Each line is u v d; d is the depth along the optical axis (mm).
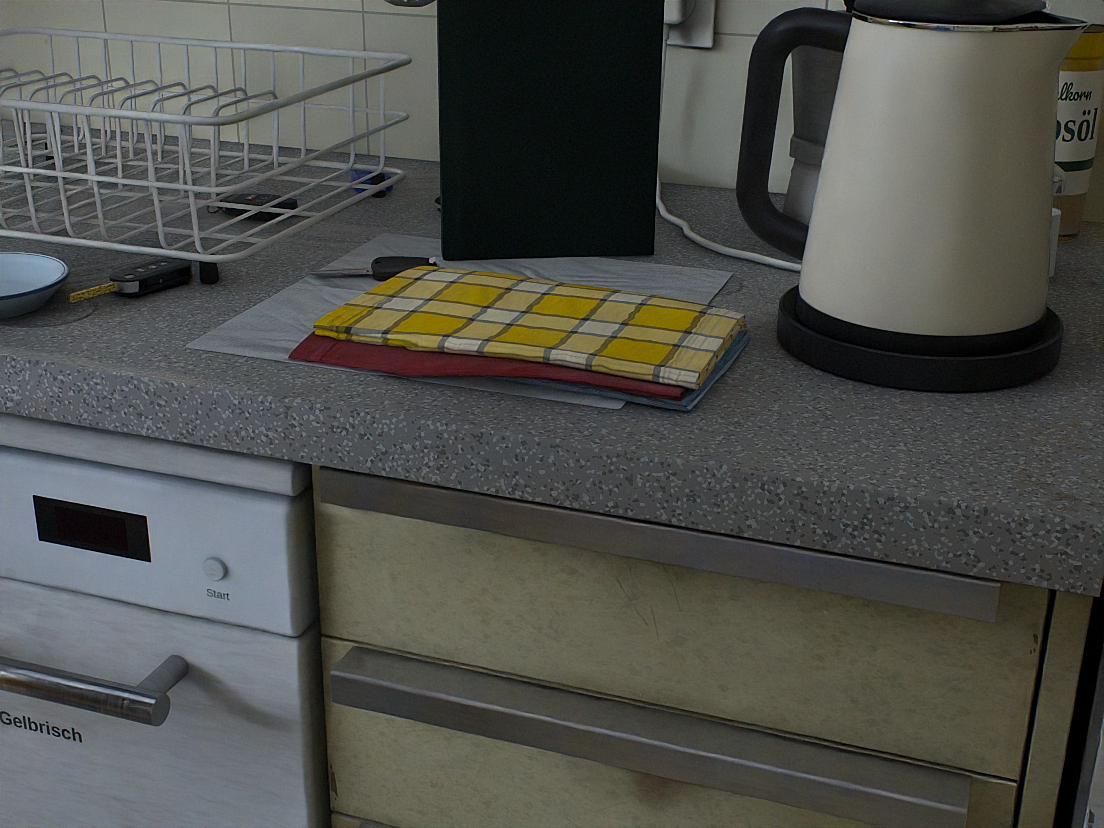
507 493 820
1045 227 877
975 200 845
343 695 925
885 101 847
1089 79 1122
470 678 916
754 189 976
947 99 830
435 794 974
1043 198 867
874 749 846
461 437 817
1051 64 839
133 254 1122
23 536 995
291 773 995
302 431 853
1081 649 780
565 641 892
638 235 1126
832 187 891
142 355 914
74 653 1025
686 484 779
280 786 1004
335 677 921
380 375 887
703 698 873
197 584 957
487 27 1049
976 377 867
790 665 844
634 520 807
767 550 784
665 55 1296
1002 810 831
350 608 941
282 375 885
